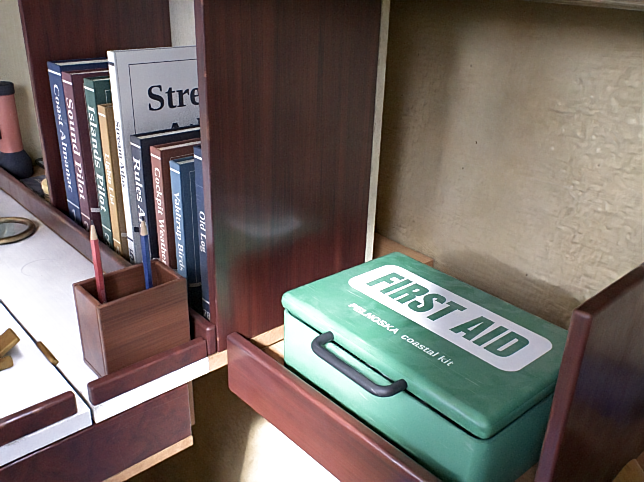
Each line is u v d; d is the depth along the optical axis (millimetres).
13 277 780
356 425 519
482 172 799
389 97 908
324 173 663
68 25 855
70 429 550
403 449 523
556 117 707
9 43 1099
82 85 778
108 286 607
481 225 809
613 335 381
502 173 776
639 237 656
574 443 399
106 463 589
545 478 395
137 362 588
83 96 784
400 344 532
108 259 775
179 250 671
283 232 650
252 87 563
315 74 609
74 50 871
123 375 570
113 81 688
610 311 362
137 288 631
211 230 587
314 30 591
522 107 739
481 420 449
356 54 638
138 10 914
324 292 613
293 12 567
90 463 576
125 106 700
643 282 388
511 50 735
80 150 804
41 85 856
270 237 639
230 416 1166
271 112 587
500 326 564
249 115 571
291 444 1051
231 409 1169
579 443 407
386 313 579
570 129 698
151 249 724
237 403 1162
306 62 597
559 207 723
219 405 1193
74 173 854
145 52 695
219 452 1158
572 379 362
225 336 641
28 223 915
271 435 1087
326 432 545
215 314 625
